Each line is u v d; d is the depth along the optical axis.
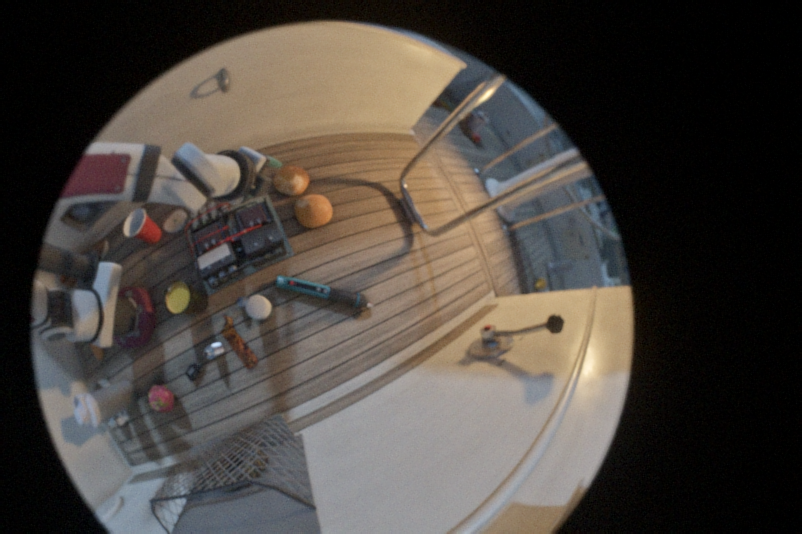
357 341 0.543
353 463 0.272
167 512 0.209
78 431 0.227
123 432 0.377
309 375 0.516
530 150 0.650
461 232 0.630
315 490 0.239
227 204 0.422
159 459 0.415
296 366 0.509
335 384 0.532
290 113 0.384
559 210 0.386
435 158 0.611
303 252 0.507
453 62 0.173
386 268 0.558
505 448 0.157
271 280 0.491
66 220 0.173
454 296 0.618
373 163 0.547
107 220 0.328
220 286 0.460
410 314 0.577
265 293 0.488
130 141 0.178
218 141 0.374
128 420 0.387
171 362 0.433
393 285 0.563
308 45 0.151
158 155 0.078
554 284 0.897
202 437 0.451
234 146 0.428
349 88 0.329
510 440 0.161
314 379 0.520
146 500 0.239
